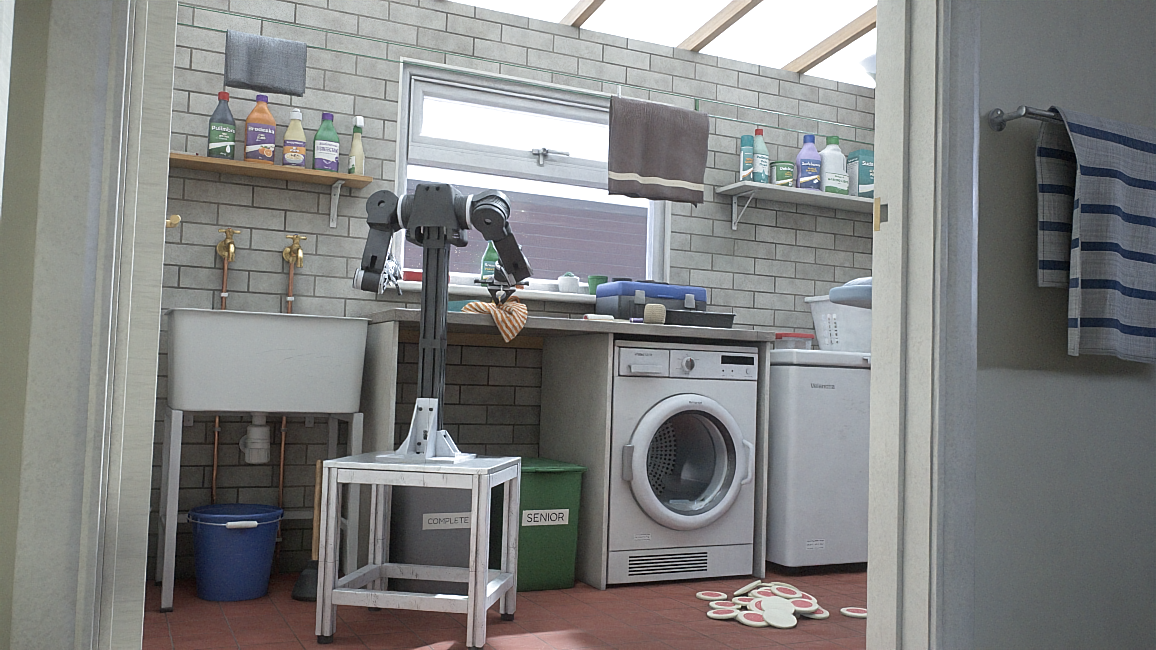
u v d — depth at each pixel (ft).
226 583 9.730
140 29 3.295
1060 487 4.948
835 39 13.933
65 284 2.975
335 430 11.207
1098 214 4.740
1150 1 5.397
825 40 14.131
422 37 12.166
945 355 4.582
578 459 11.518
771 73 14.506
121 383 3.232
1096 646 5.024
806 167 14.134
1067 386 4.996
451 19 12.341
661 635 8.985
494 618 9.416
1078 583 4.981
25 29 3.005
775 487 12.172
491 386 12.405
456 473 8.319
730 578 11.728
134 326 3.483
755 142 13.931
